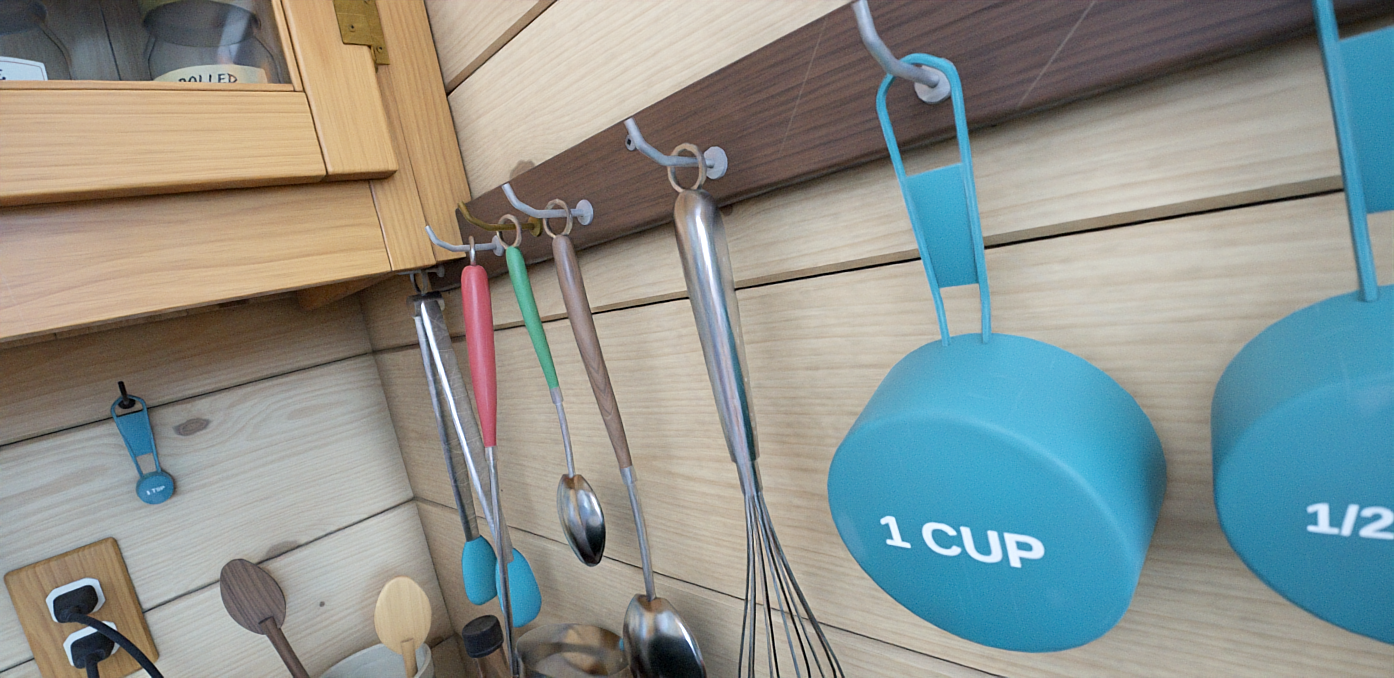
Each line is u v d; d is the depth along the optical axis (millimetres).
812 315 252
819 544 279
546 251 345
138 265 290
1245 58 144
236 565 508
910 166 209
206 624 536
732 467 307
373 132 351
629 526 385
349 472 627
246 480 564
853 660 282
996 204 193
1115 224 187
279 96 318
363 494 635
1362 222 119
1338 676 159
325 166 335
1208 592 176
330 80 336
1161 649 189
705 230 228
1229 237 154
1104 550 146
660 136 263
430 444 595
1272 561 130
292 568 586
